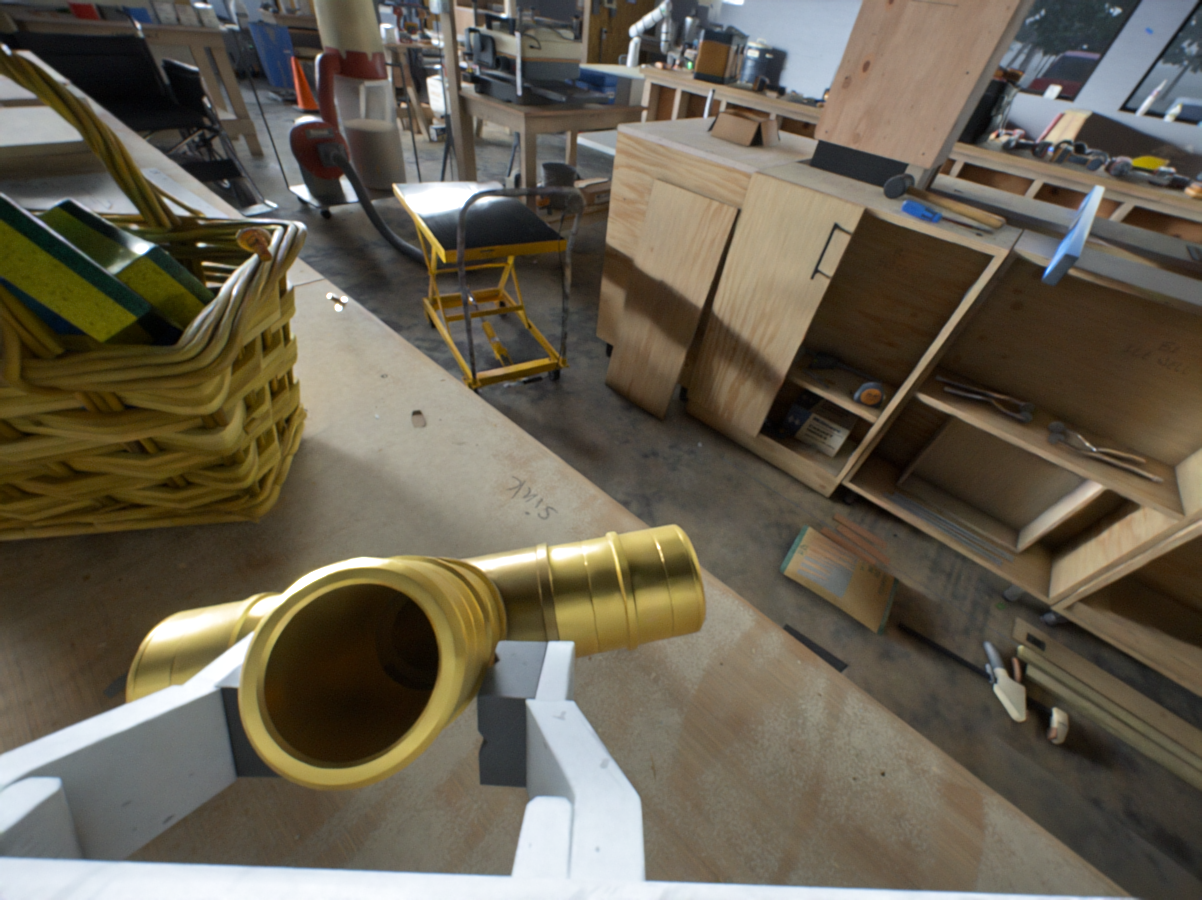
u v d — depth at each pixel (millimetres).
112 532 339
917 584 1542
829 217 1278
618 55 7191
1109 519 1390
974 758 1177
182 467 295
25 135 794
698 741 288
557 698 72
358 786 59
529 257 3035
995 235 1166
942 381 1450
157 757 65
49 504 303
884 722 310
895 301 1514
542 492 415
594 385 2117
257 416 319
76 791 59
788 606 1424
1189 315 1131
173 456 284
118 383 216
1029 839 272
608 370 2082
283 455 378
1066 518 1498
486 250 1543
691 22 6656
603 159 5150
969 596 1533
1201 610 1376
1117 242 1290
